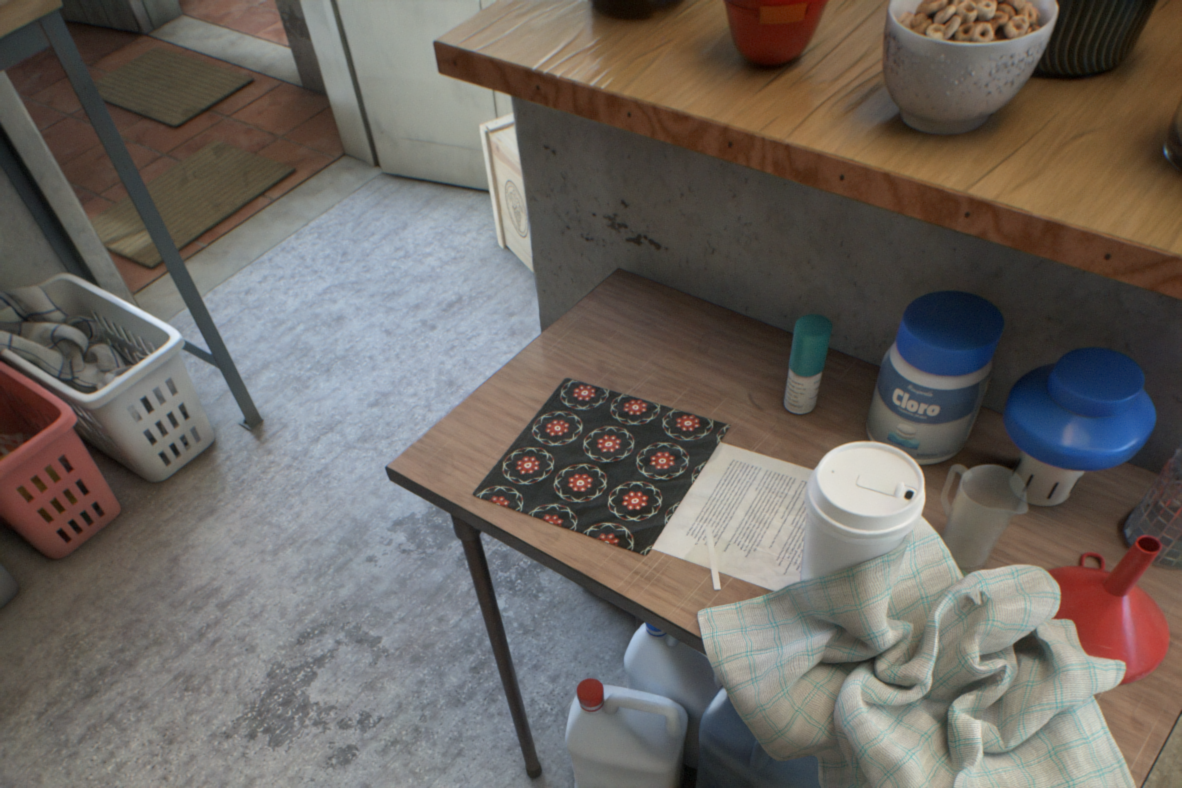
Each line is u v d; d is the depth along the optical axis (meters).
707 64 0.734
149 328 1.856
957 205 0.620
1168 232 0.570
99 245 2.066
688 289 1.010
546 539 0.823
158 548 1.875
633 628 1.660
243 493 1.938
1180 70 0.669
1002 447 0.834
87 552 1.888
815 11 0.675
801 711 0.714
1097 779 0.625
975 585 0.645
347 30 2.241
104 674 1.715
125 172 1.538
